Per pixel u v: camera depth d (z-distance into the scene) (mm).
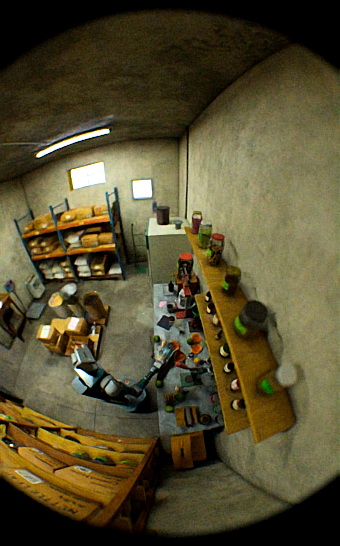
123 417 1297
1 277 1775
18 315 2059
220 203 1023
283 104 196
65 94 303
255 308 539
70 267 3162
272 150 384
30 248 2752
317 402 193
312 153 215
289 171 345
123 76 314
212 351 863
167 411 858
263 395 371
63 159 2063
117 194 2815
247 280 769
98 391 734
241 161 629
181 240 1965
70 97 359
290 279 443
